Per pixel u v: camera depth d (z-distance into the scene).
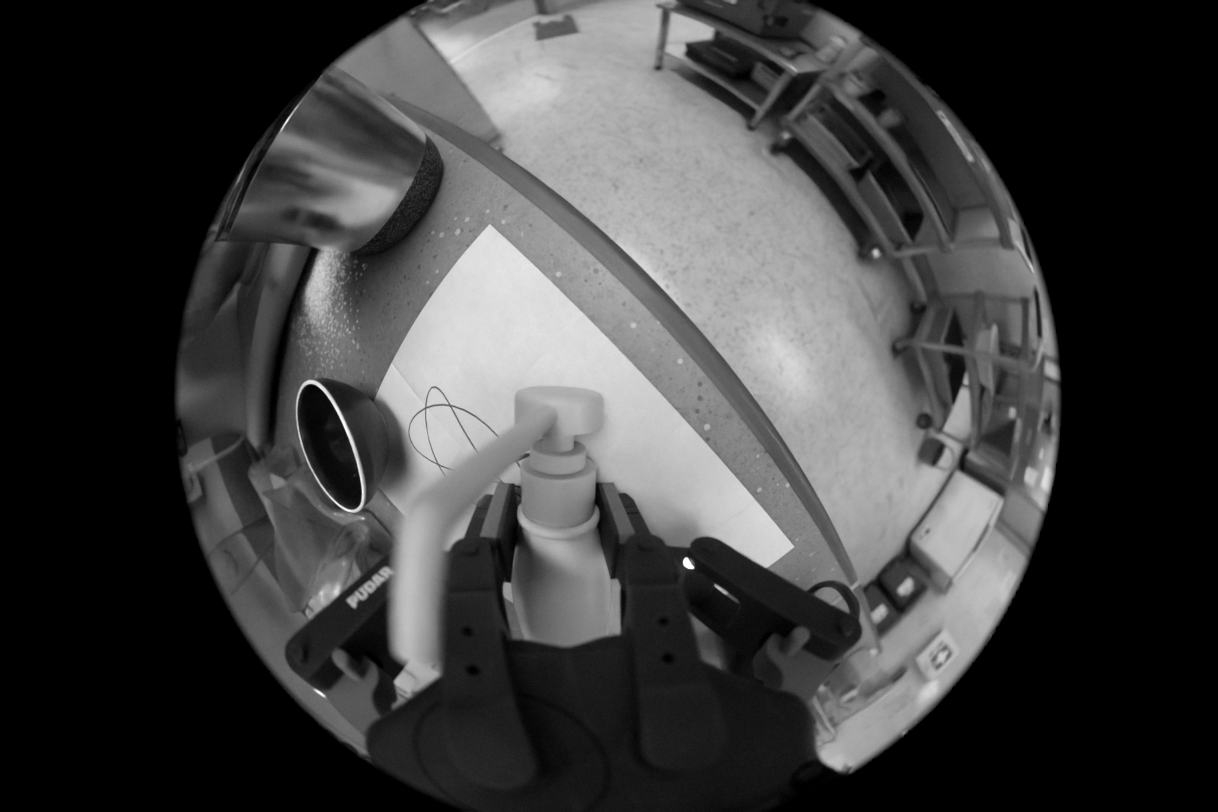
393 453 0.118
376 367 0.107
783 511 0.123
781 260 0.894
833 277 0.894
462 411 0.110
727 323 0.967
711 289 0.938
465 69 0.548
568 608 0.082
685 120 0.737
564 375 0.106
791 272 0.904
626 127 0.760
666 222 0.879
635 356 0.105
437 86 0.297
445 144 0.078
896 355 0.960
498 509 0.083
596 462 0.115
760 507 0.120
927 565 0.981
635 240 0.900
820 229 0.841
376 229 0.068
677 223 0.878
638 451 0.113
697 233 0.886
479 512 0.085
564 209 0.091
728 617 0.060
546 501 0.083
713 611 0.063
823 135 0.523
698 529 0.123
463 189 0.086
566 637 0.083
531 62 0.590
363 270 0.094
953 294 0.536
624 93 0.695
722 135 0.750
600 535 0.102
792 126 0.547
